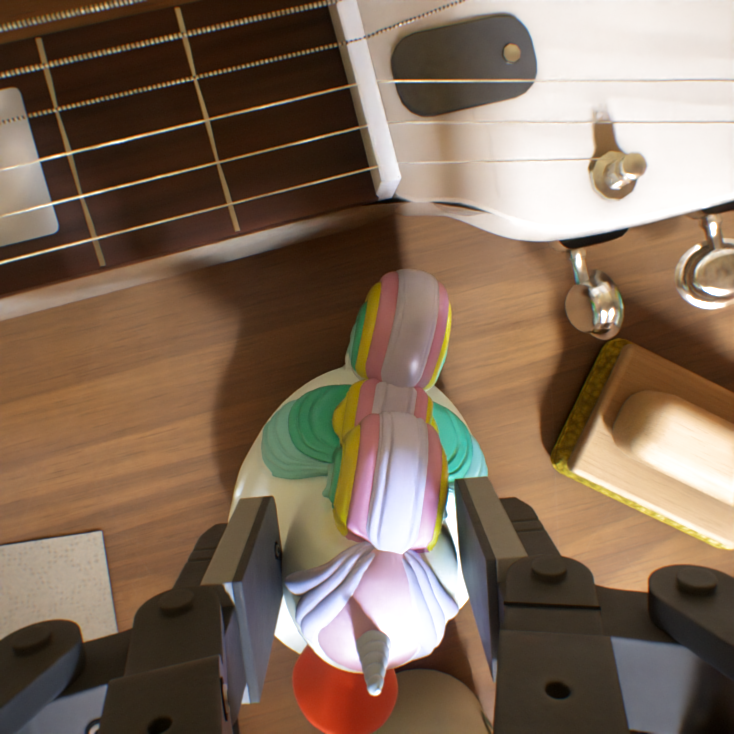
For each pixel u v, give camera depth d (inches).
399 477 4.82
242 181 5.59
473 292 7.96
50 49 5.45
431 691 7.49
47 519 7.73
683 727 3.37
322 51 5.57
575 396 8.11
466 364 7.99
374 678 4.25
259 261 7.76
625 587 8.26
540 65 5.96
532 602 3.42
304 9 5.12
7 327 7.60
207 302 7.74
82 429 7.71
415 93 5.78
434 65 5.79
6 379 7.62
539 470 8.12
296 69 5.56
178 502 7.83
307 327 7.84
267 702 8.01
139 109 5.49
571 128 6.02
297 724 8.05
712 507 7.54
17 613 7.72
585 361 8.09
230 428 7.83
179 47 5.50
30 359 7.63
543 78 5.97
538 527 4.64
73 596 7.76
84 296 6.83
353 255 7.84
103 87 5.47
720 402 7.49
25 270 5.52
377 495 4.79
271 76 5.55
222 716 2.59
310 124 5.59
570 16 5.98
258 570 4.50
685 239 8.11
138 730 2.50
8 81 5.42
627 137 6.09
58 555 7.72
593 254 8.04
